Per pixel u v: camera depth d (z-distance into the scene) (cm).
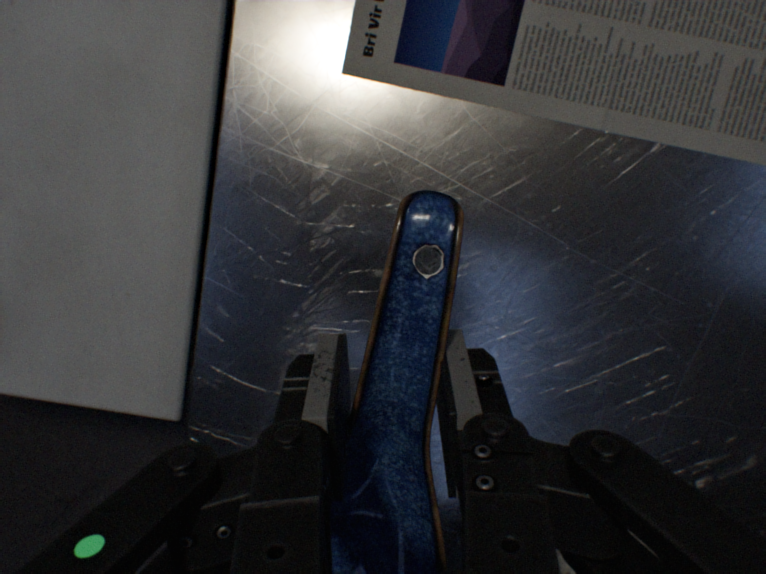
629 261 34.4
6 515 131.9
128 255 40.5
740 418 35.3
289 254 35.1
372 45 33.4
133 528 9.4
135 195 40.0
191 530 10.5
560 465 11.0
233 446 36.7
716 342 34.8
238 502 10.6
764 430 35.3
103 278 40.8
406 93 33.7
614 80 33.2
